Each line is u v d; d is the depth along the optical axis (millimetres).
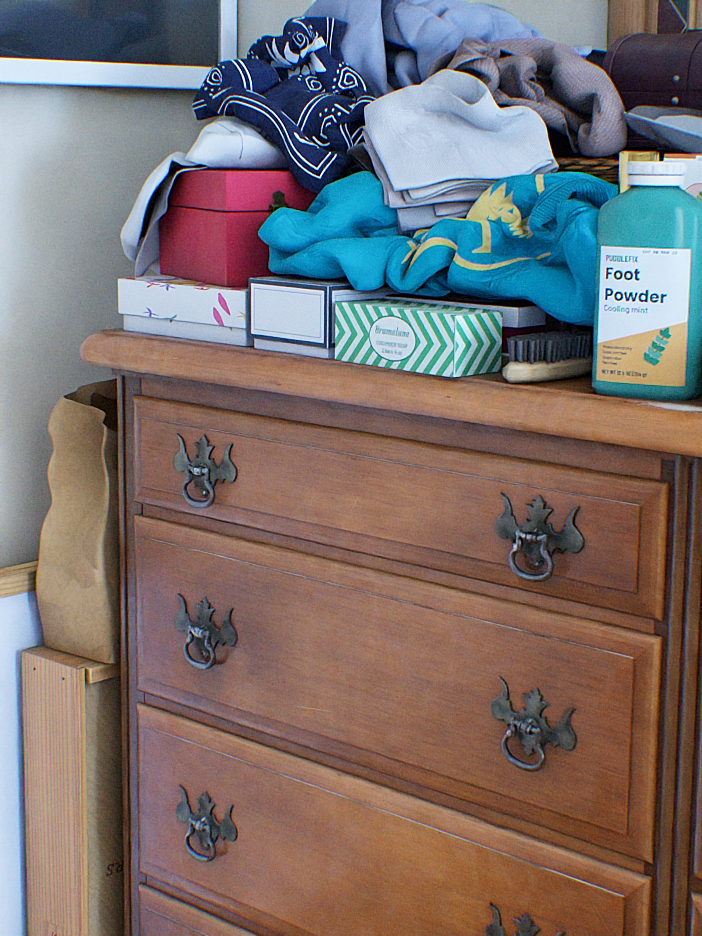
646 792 1361
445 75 1595
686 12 1822
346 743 1576
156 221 1775
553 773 1416
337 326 1518
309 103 1679
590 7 1941
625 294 1314
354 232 1555
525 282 1444
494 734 1453
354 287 1519
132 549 1759
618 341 1322
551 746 1414
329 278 1551
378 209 1542
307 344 1545
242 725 1674
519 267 1469
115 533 1798
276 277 1593
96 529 1794
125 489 1754
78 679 1801
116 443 1803
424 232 1538
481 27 1749
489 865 1475
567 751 1404
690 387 1312
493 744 1455
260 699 1643
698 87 1653
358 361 1504
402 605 1505
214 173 1637
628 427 1299
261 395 1602
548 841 1442
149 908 1800
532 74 1628
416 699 1508
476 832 1485
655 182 1295
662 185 1295
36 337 1920
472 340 1432
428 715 1501
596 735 1382
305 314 1542
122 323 2005
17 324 1899
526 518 1402
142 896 1807
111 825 1866
